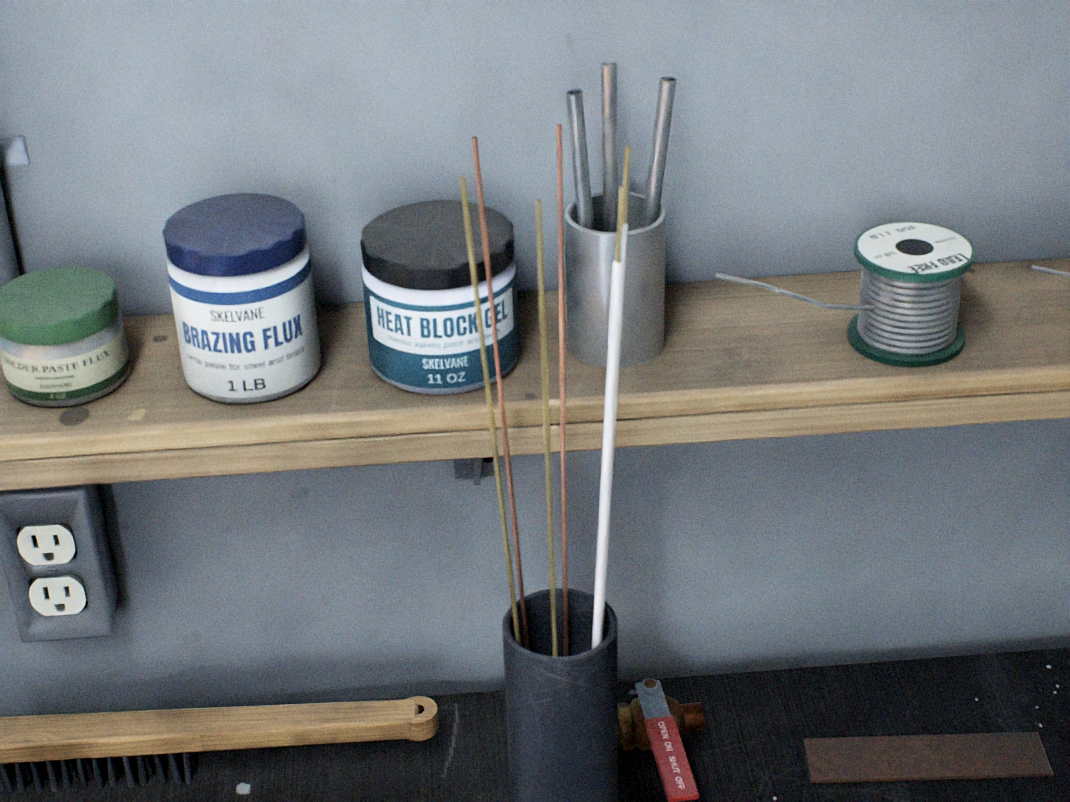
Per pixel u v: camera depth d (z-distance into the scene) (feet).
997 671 3.785
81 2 2.973
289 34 3.033
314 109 3.110
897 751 3.568
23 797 3.535
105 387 3.022
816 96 3.177
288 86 3.083
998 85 3.196
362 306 3.295
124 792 3.540
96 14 2.986
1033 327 3.159
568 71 3.112
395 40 3.055
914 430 3.587
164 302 3.288
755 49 3.120
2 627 3.659
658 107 2.910
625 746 3.564
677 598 3.769
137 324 3.259
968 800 3.458
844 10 3.095
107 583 3.515
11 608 3.635
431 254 2.913
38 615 3.486
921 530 3.726
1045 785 3.488
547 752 2.965
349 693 3.833
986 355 3.079
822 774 3.517
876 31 3.121
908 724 3.649
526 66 3.100
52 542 3.389
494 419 2.904
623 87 3.137
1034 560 3.796
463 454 2.936
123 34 3.009
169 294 3.280
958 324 3.150
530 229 3.271
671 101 2.900
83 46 3.014
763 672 3.802
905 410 2.964
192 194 3.177
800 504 3.663
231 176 3.165
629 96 3.147
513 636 2.989
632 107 3.159
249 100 3.091
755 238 3.321
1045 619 3.888
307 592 3.677
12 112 3.066
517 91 3.124
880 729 3.639
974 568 3.794
